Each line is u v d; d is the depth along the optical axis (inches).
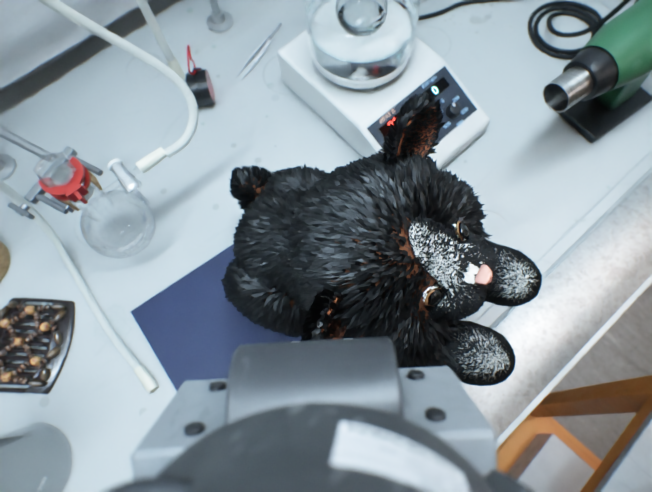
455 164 26.33
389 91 24.73
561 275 23.12
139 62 29.49
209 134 27.51
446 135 25.05
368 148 24.79
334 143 27.05
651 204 24.15
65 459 21.65
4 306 23.69
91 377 22.89
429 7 30.32
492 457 5.35
